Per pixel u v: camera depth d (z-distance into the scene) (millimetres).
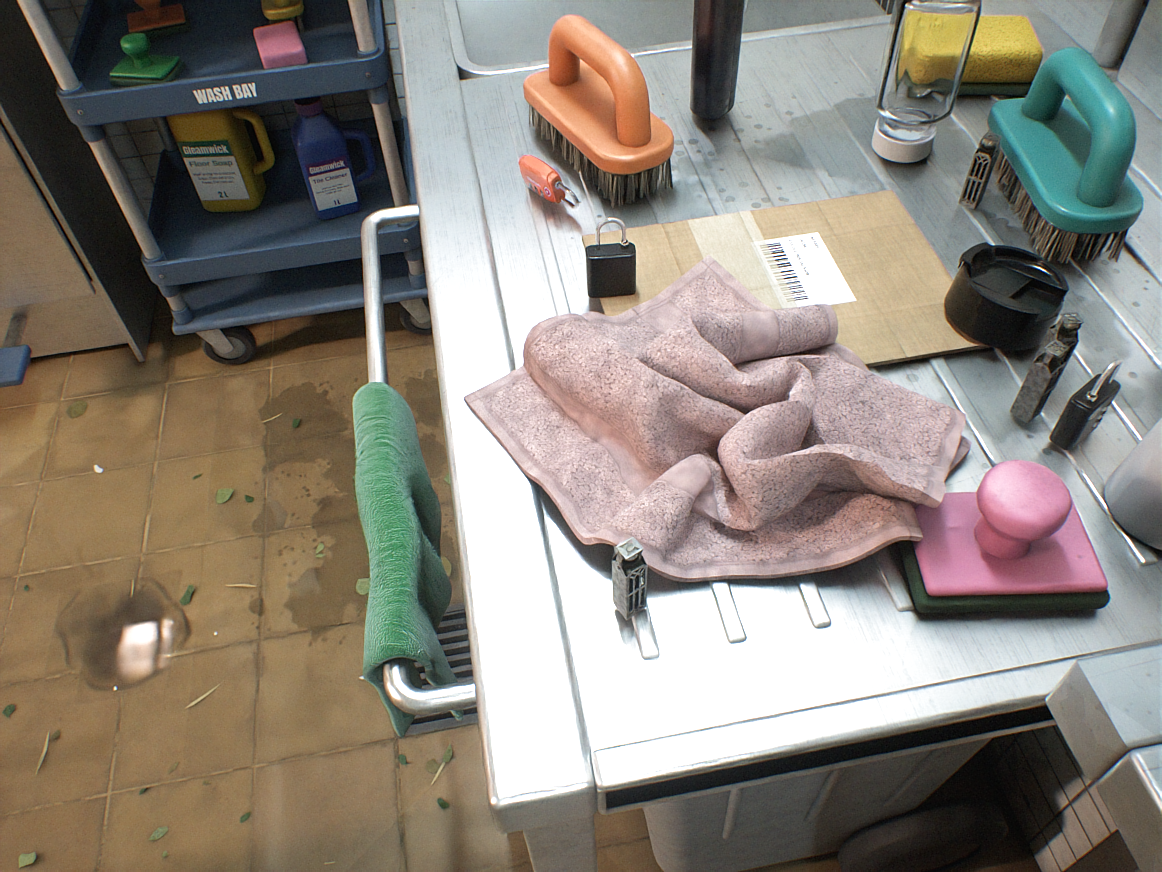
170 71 1427
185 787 1292
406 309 1784
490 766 434
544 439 555
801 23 1255
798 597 488
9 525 1596
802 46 856
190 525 1580
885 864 1068
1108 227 616
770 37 865
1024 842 1200
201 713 1361
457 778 1284
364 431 618
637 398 516
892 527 469
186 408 1756
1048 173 641
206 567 1524
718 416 518
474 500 533
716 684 459
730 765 432
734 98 773
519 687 458
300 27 1515
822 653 467
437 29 897
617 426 536
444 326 627
